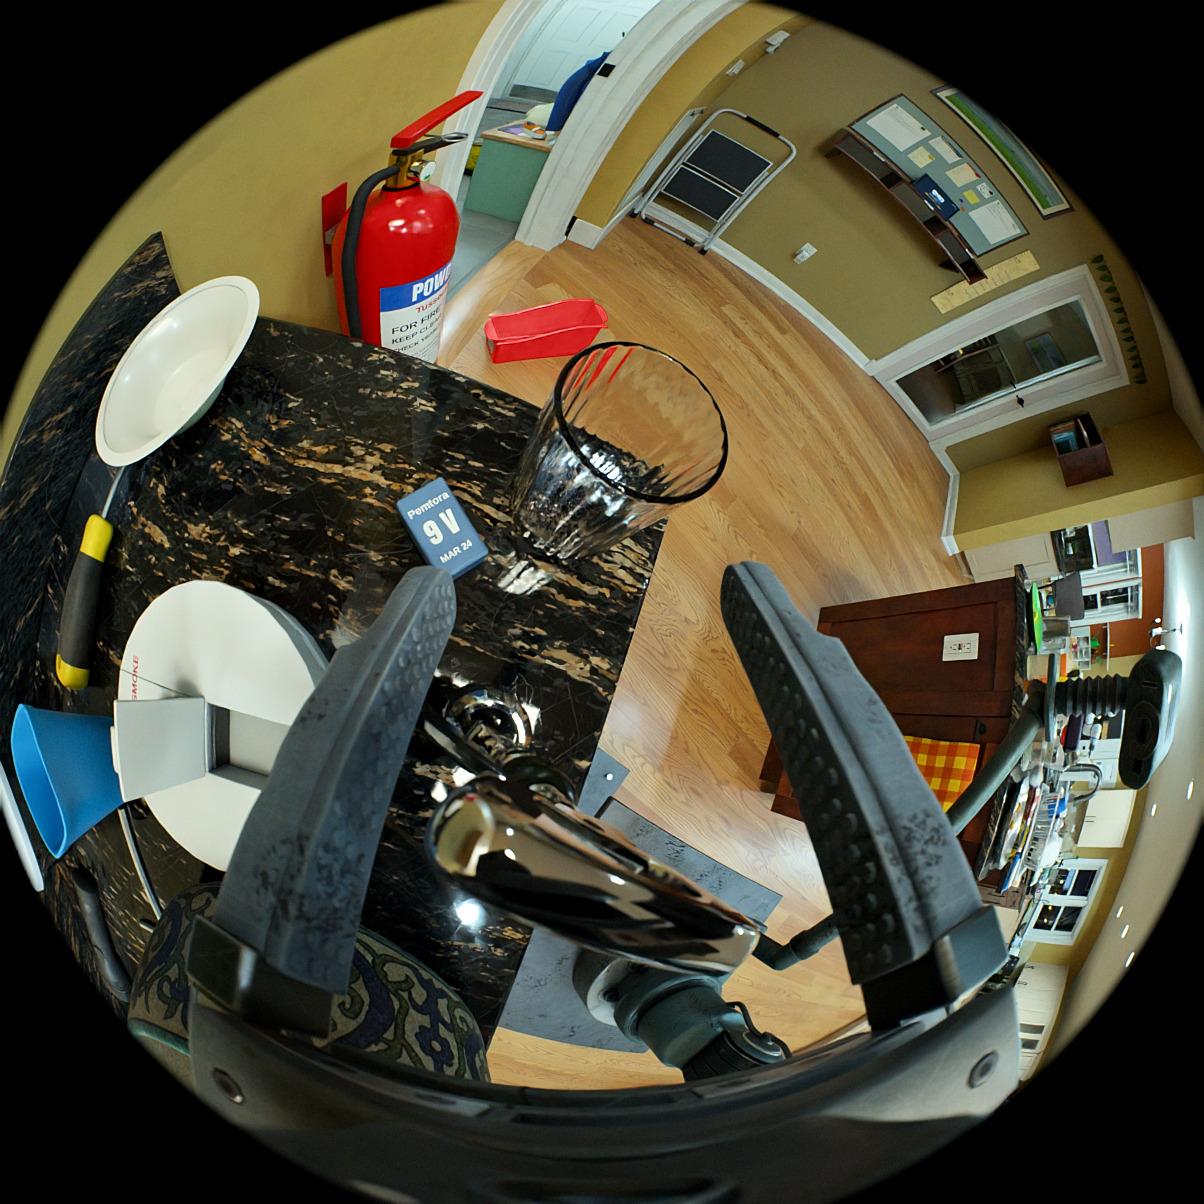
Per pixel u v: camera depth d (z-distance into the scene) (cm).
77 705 8.4
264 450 16.3
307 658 14.2
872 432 196.3
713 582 137.5
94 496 9.8
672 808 124.2
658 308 144.6
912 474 212.2
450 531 18.5
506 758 10.6
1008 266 69.9
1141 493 60.2
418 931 16.8
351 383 18.4
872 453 192.0
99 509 10.2
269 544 16.3
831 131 60.8
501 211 117.7
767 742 140.8
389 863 17.0
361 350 18.6
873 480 187.8
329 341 17.8
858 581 170.5
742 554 143.7
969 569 226.0
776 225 137.8
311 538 17.3
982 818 59.1
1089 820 185.1
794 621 8.1
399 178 18.7
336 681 6.5
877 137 49.1
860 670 115.7
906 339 168.1
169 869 10.5
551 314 113.3
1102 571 222.3
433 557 18.1
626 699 122.0
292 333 16.7
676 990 28.0
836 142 60.2
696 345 149.1
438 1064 7.9
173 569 13.6
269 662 12.9
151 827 10.5
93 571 9.3
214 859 10.1
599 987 30.7
